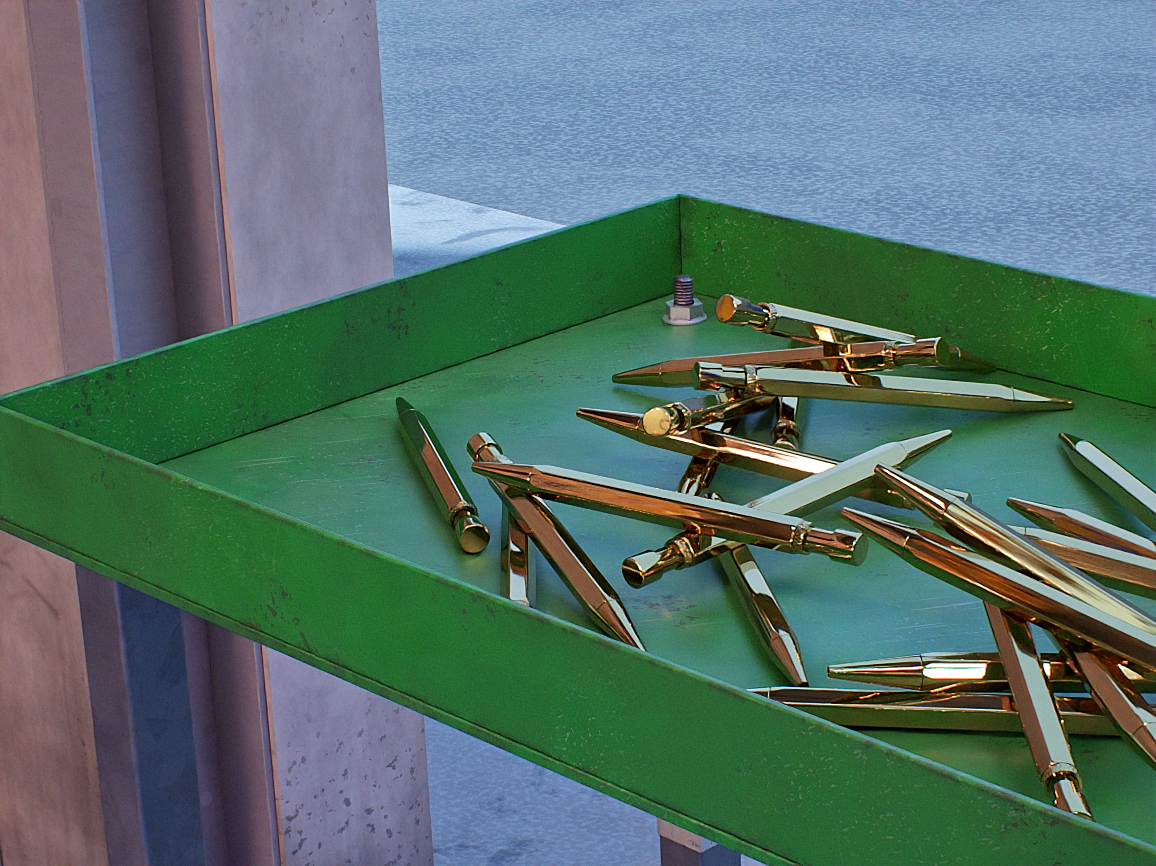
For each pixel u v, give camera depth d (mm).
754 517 796
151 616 901
